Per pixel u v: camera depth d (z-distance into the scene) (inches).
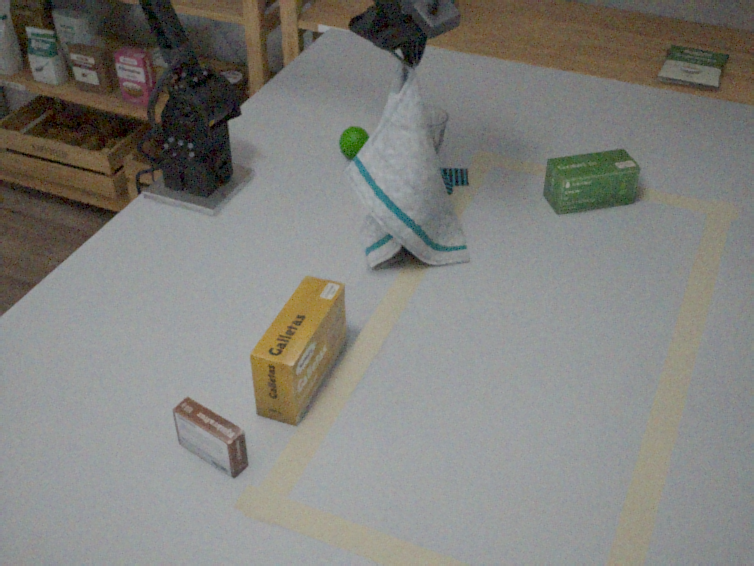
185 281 54.93
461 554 40.36
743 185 62.76
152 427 46.06
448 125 69.09
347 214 60.22
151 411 46.89
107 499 42.67
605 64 81.03
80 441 45.37
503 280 54.94
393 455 44.65
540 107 71.18
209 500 42.61
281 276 55.27
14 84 109.48
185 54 55.97
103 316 52.52
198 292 54.14
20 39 114.33
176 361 49.68
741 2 85.98
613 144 66.93
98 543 40.83
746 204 61.01
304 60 77.49
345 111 70.76
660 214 60.15
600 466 44.10
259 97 72.51
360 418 46.50
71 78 110.11
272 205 61.03
